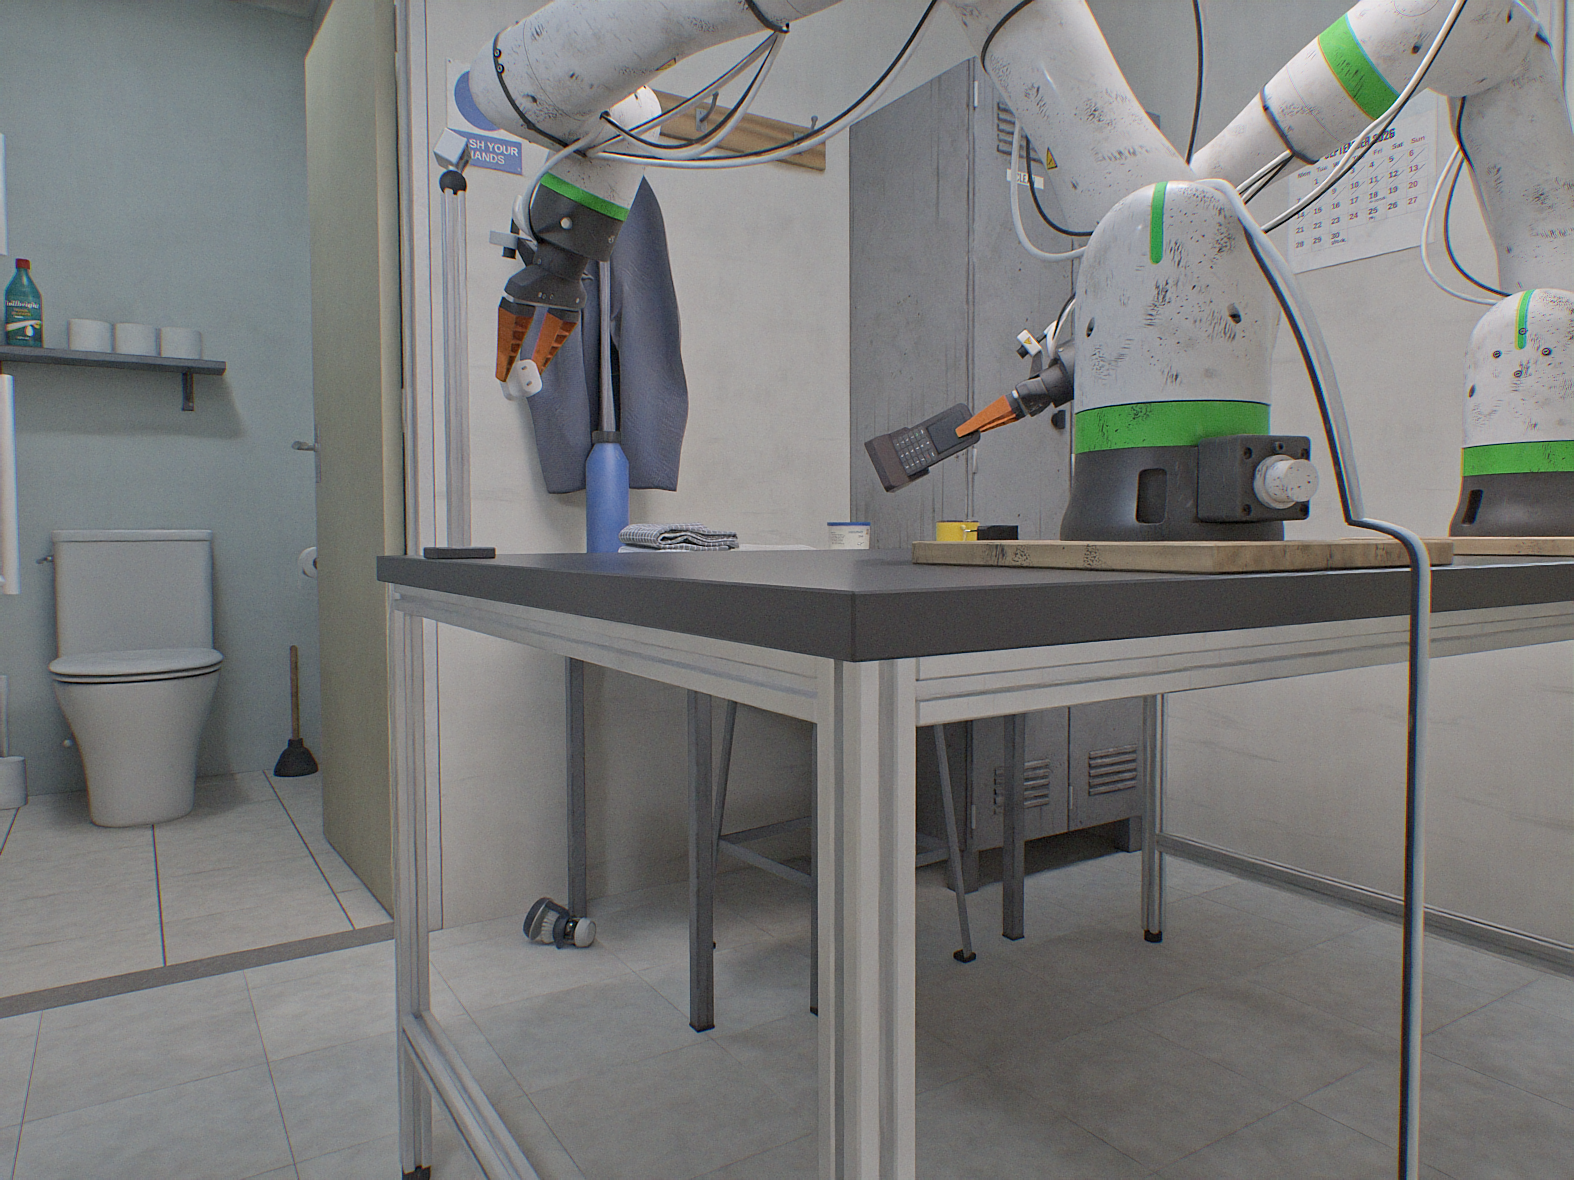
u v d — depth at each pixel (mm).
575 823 2120
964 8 978
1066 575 589
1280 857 2304
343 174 2336
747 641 513
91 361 3145
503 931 2089
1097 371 741
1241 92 2336
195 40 3366
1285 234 2256
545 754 2206
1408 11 1119
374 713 2230
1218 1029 1665
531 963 1933
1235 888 2324
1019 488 2297
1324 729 2211
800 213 2501
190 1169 1308
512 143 2121
